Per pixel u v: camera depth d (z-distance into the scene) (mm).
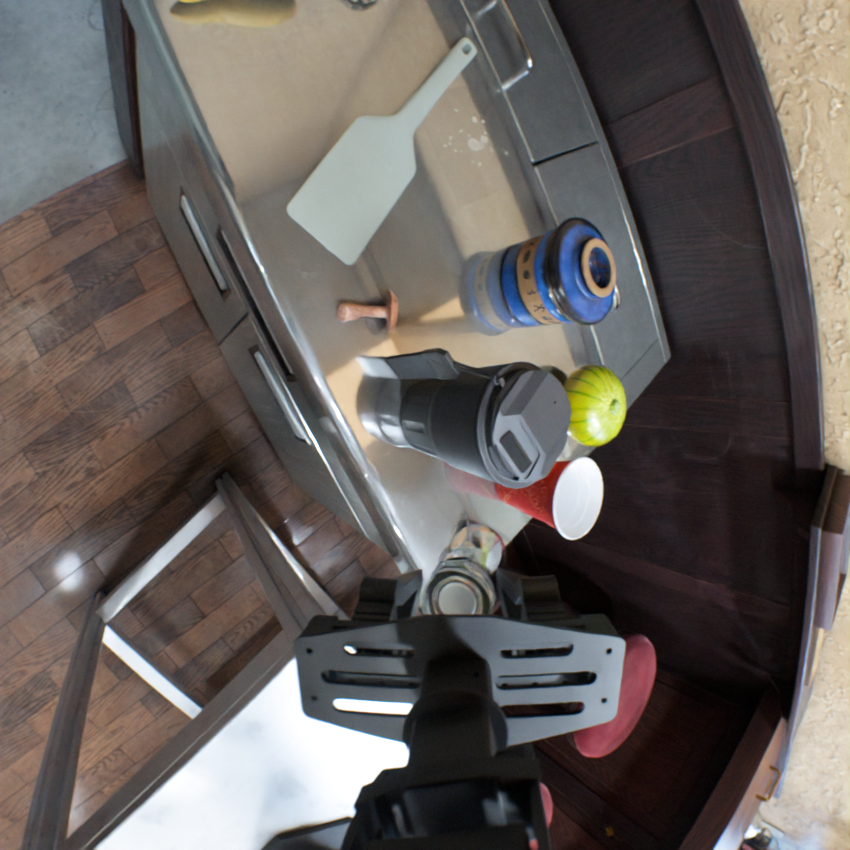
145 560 884
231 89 330
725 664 979
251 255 362
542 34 527
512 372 328
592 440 514
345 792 390
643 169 605
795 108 390
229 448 1093
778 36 357
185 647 1039
